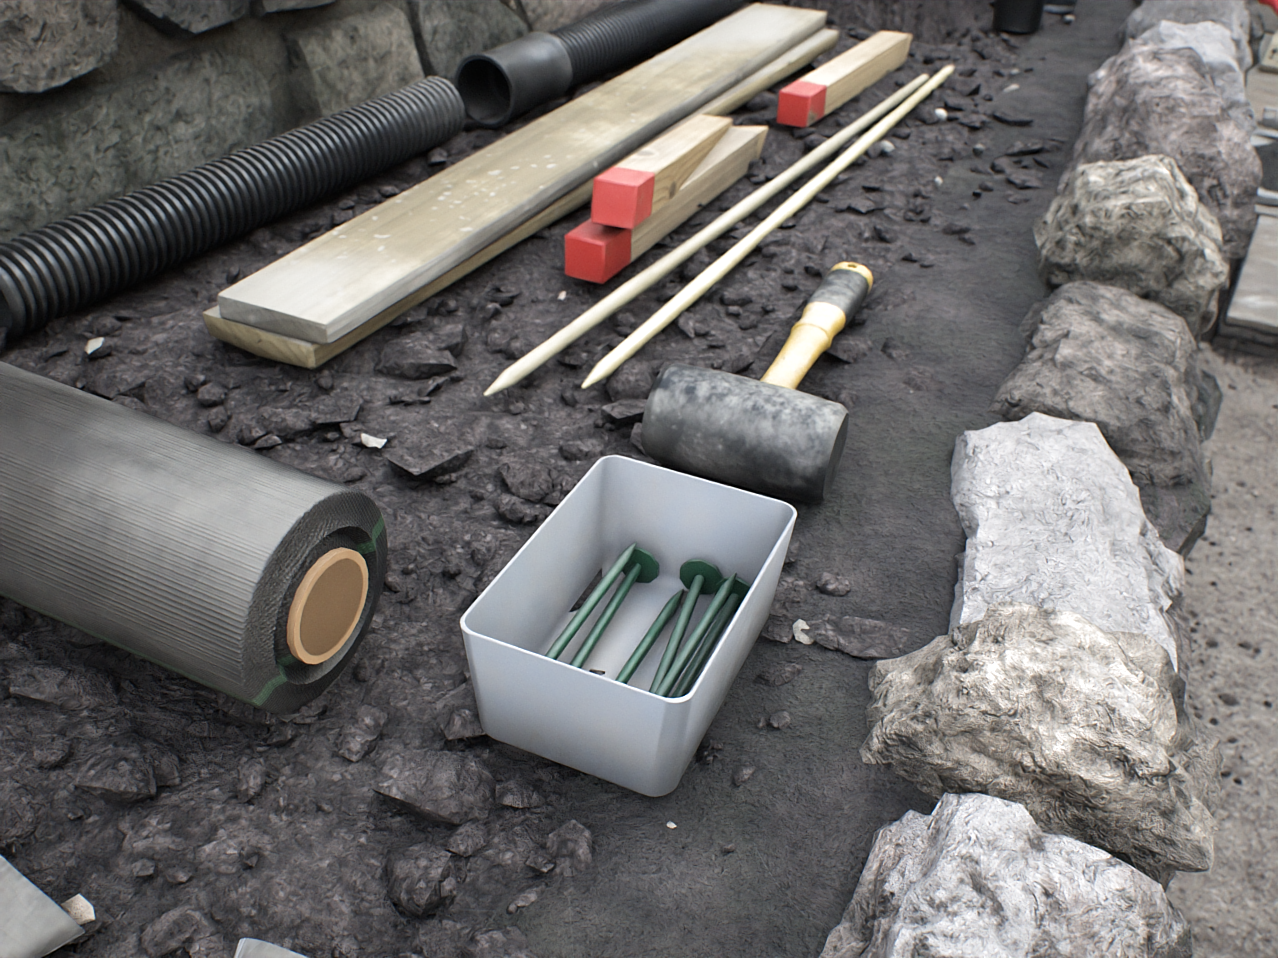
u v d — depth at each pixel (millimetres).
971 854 463
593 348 931
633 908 506
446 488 768
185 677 621
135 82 1066
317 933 507
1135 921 453
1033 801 548
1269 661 1648
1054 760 525
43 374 849
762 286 1012
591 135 1147
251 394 853
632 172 971
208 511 542
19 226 1007
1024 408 818
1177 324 917
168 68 1094
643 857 529
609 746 538
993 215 1147
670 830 542
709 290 979
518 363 845
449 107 1198
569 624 610
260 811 549
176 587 534
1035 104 1417
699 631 603
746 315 973
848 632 643
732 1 1637
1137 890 462
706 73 1324
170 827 538
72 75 985
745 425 720
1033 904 451
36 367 861
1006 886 458
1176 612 715
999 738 536
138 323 922
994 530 694
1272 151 2968
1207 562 1826
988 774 544
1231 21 1428
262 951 460
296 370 868
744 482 738
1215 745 566
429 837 546
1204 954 1271
